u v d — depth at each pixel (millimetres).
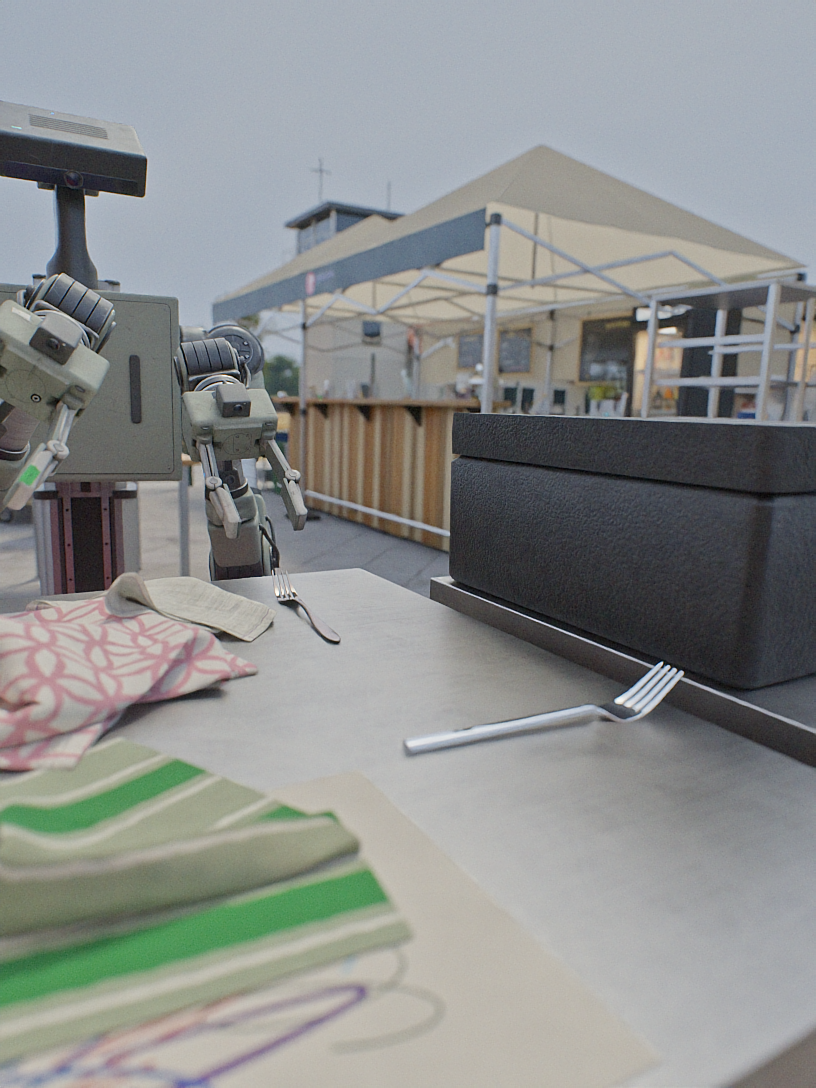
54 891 266
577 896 307
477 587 814
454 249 4623
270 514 7375
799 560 537
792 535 528
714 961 273
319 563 5182
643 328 6104
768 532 517
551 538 700
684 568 570
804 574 544
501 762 422
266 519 1147
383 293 9815
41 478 577
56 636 475
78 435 1077
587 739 455
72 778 387
